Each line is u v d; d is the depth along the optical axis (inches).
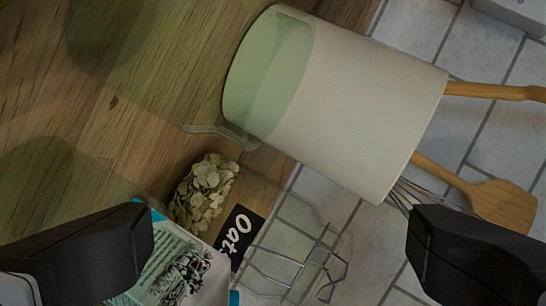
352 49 12.01
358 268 17.68
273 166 18.65
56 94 7.43
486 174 15.82
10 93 6.50
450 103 16.45
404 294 16.89
